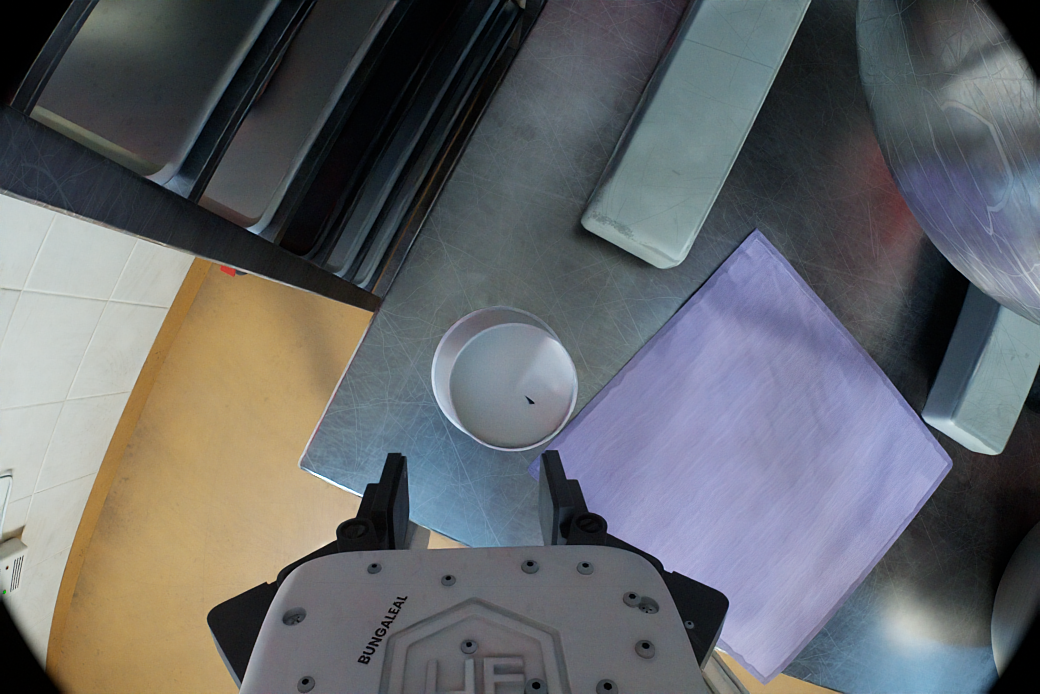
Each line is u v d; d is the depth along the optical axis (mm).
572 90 296
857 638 321
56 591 966
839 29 315
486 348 210
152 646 1070
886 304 320
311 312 1108
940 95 136
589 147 297
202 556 1085
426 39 515
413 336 287
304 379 1108
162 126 255
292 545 1107
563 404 213
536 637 105
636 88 300
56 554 929
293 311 1104
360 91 386
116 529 1062
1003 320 279
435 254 288
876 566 321
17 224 551
